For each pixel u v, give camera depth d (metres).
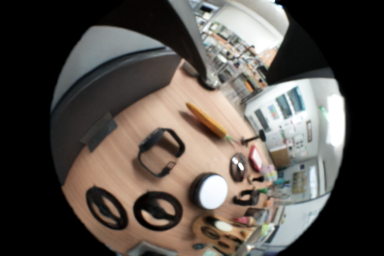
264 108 1.891
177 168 0.166
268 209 0.314
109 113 0.104
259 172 0.331
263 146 2.671
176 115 0.205
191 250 0.080
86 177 0.056
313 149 1.504
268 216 0.249
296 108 1.315
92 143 0.085
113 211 0.063
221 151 0.242
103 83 0.058
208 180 0.154
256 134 2.563
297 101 1.209
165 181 0.144
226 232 0.072
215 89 0.319
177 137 0.163
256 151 0.327
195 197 0.137
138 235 0.060
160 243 0.069
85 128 0.063
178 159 0.173
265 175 0.348
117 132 0.125
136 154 0.134
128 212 0.081
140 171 0.128
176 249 0.071
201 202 0.131
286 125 1.683
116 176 0.099
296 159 2.399
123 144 0.126
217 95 0.329
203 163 0.200
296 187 1.687
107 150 0.104
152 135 0.116
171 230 0.101
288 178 2.441
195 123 0.227
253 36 1.238
